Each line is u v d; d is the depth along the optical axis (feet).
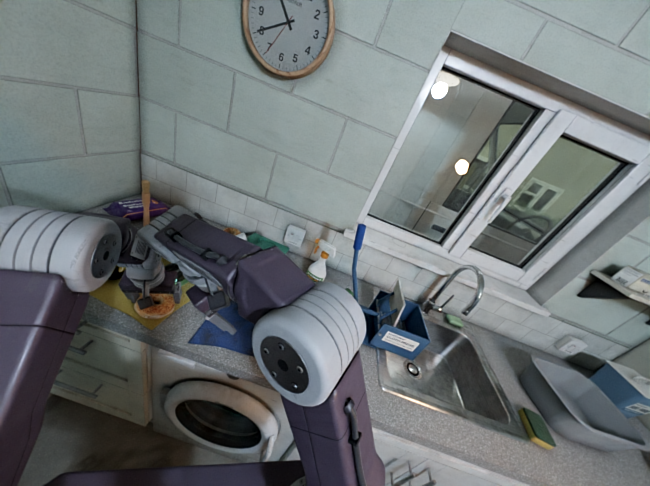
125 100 2.891
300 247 3.710
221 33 2.593
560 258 3.568
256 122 2.969
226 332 2.231
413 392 2.393
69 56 2.226
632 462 2.637
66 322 0.794
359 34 2.421
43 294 0.705
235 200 3.498
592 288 3.243
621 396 3.057
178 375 2.637
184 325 2.147
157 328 2.040
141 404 2.906
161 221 0.994
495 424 2.417
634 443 2.393
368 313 2.841
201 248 0.807
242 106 2.907
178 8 2.549
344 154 2.987
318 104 2.779
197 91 2.904
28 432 0.699
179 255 0.885
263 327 0.644
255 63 2.676
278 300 0.665
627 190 2.963
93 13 2.271
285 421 2.757
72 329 0.835
